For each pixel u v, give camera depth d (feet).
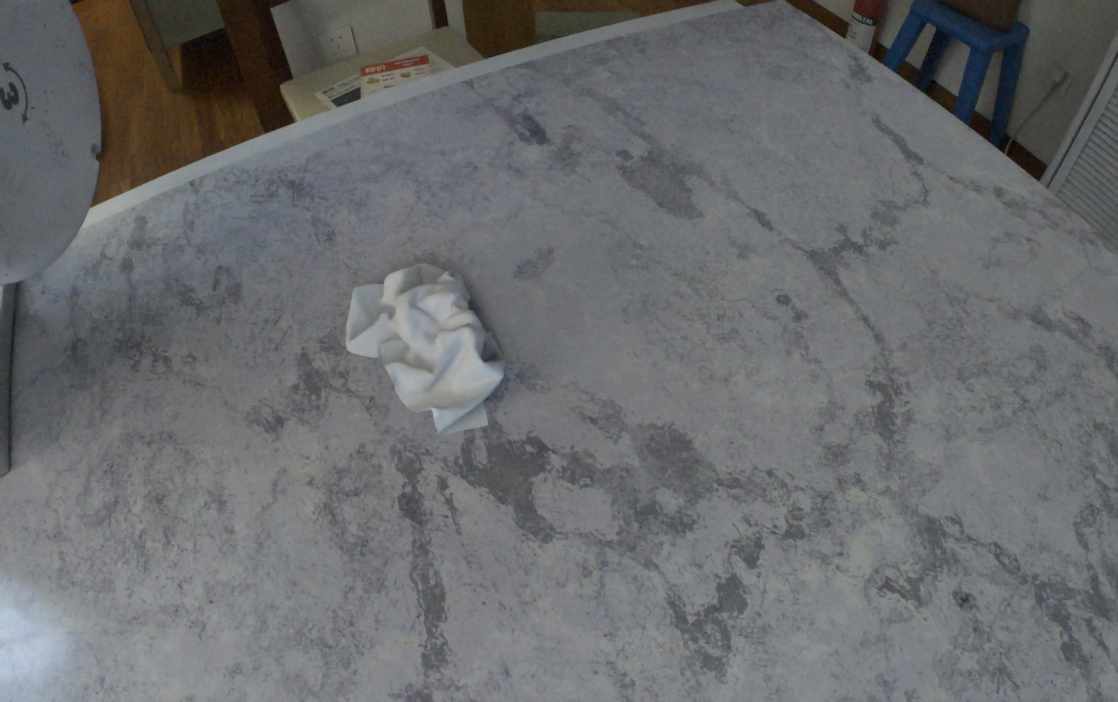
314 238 1.528
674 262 1.470
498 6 6.323
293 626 1.002
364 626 1.008
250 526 1.104
